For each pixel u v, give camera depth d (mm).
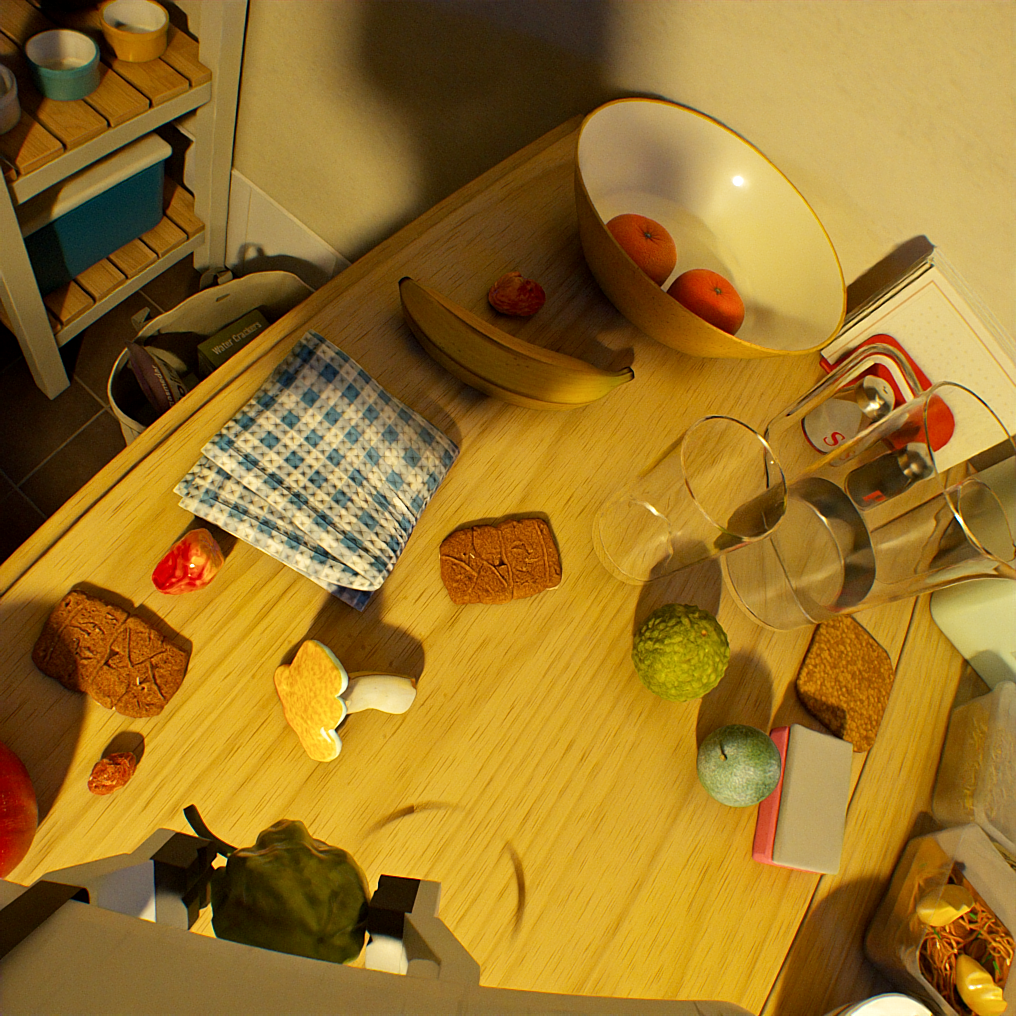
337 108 822
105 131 728
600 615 423
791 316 534
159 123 797
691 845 394
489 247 492
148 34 731
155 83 763
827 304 515
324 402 373
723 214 574
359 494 370
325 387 373
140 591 326
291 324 435
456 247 480
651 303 441
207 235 1103
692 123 529
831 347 588
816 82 510
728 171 555
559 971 339
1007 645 507
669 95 594
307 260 1084
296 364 369
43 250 845
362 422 377
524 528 415
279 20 754
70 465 1009
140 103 744
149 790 297
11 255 726
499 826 356
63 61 714
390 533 371
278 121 893
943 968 412
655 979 356
